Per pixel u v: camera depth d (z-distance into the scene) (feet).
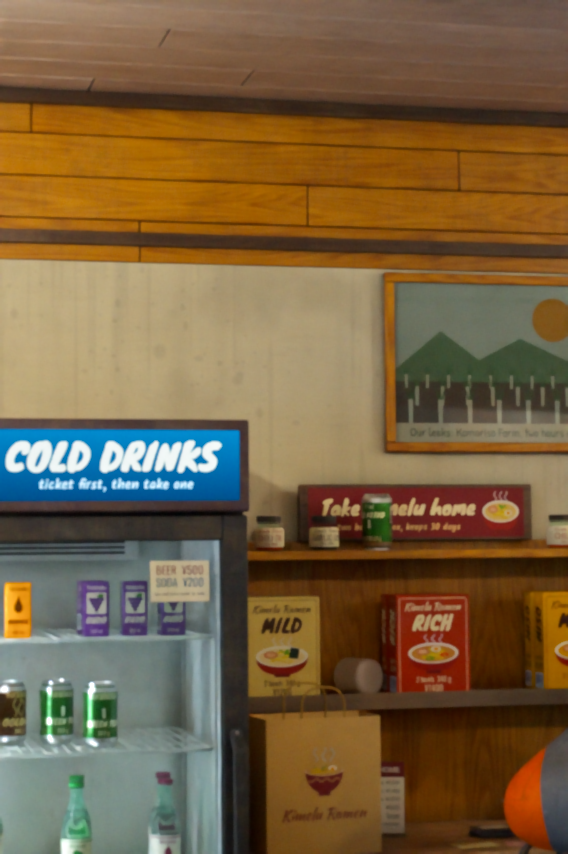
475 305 13.557
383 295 13.426
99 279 12.956
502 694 12.710
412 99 13.287
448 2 10.886
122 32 11.467
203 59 12.129
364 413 13.337
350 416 13.312
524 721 13.396
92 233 12.929
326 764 11.865
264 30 11.447
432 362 13.454
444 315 13.498
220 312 13.140
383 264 13.439
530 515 13.443
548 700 12.783
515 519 13.413
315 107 13.332
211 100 13.158
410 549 13.280
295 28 11.407
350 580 13.164
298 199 13.323
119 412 12.929
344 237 13.384
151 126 13.109
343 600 13.143
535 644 12.979
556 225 13.768
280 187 13.298
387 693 12.523
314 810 11.822
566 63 12.309
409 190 13.521
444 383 13.465
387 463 13.353
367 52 11.986
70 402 12.855
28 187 12.880
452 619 12.715
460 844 12.191
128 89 12.924
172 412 13.016
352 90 13.004
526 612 13.167
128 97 13.022
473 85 12.888
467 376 13.509
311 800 11.820
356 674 12.597
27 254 12.848
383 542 12.875
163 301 13.051
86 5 10.881
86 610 11.258
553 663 12.850
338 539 12.743
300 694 12.436
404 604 12.630
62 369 12.857
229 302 13.160
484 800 13.289
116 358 12.948
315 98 13.232
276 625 12.422
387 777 12.642
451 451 13.418
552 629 12.864
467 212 13.614
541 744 13.414
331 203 13.379
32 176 12.892
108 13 11.050
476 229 13.621
